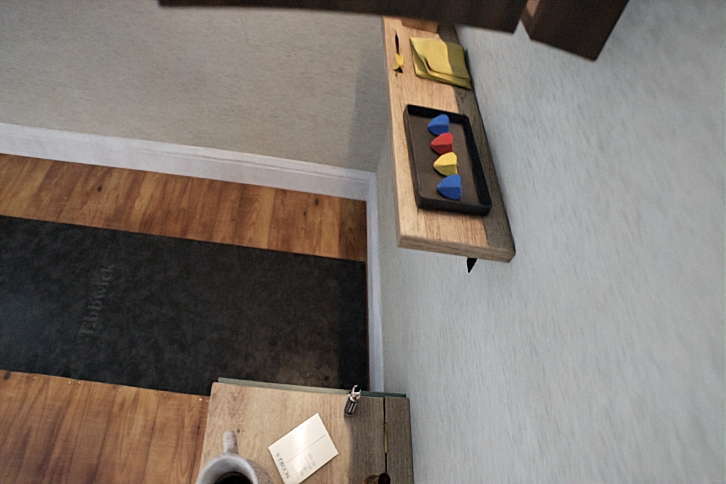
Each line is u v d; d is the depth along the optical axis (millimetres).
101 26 1426
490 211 665
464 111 799
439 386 917
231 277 1730
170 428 1375
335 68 1612
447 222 631
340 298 1791
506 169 686
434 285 1016
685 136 333
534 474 522
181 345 1532
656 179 364
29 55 1486
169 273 1675
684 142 334
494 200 681
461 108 802
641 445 354
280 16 1451
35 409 1293
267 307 1696
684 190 331
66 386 1356
